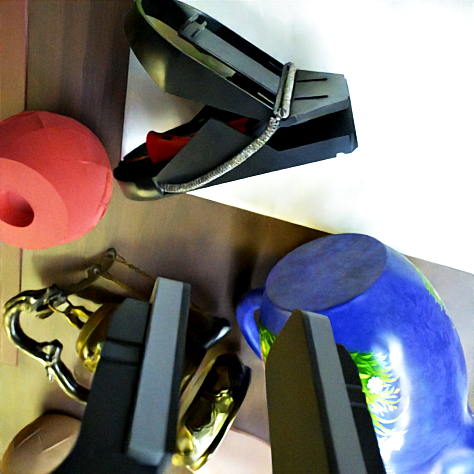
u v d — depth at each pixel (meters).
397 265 0.196
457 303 0.269
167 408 0.067
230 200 0.247
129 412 0.069
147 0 0.167
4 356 0.366
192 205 0.252
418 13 0.181
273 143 0.167
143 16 0.147
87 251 0.284
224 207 0.250
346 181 0.230
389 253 0.201
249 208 0.248
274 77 0.178
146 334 0.080
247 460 0.372
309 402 0.080
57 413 0.409
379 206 0.236
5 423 0.434
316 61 0.197
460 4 0.177
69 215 0.201
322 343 0.089
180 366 0.073
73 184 0.199
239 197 0.245
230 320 0.304
